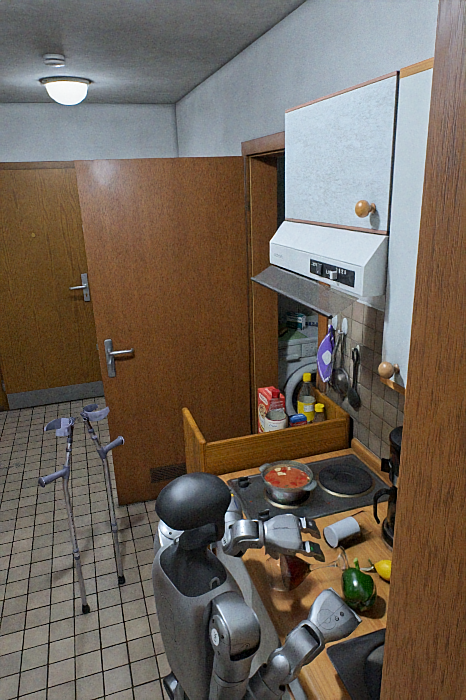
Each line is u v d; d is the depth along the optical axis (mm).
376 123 953
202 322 2795
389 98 906
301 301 1118
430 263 259
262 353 2984
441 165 242
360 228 1052
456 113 229
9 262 4015
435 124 242
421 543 298
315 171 1209
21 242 3998
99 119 3931
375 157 970
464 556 263
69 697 1890
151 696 1882
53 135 3867
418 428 287
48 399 4443
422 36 1295
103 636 2142
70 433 1984
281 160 3454
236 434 3076
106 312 2633
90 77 2975
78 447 3713
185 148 3920
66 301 4241
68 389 4472
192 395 2915
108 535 2761
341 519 1507
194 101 3489
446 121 235
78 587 2410
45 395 4424
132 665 2007
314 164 1209
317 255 1156
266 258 2811
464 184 230
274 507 1569
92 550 2651
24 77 2909
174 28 2102
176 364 2829
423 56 1301
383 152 944
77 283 4224
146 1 1782
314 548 1106
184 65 2765
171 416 2919
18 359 4262
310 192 1248
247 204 2696
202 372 2888
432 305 261
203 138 3392
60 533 2792
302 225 1302
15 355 4245
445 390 260
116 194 2471
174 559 967
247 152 2582
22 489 3216
